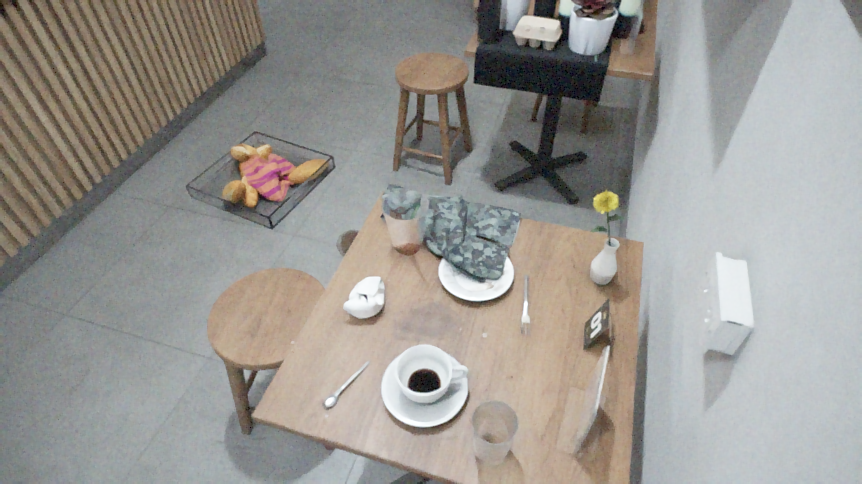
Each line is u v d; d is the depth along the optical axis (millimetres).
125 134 2272
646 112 2141
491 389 878
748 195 751
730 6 1113
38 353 1743
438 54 2179
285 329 1247
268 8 3634
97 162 2174
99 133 2147
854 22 552
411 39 3270
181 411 1591
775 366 555
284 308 1290
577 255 1082
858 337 426
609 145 2475
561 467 788
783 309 566
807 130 606
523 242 1111
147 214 2204
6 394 1641
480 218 1156
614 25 1732
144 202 2257
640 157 2015
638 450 1049
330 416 851
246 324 1259
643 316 1293
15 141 1852
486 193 2256
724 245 807
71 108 2006
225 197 2146
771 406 545
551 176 2246
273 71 3024
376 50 3178
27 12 1779
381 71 3001
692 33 1493
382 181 2324
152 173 2394
